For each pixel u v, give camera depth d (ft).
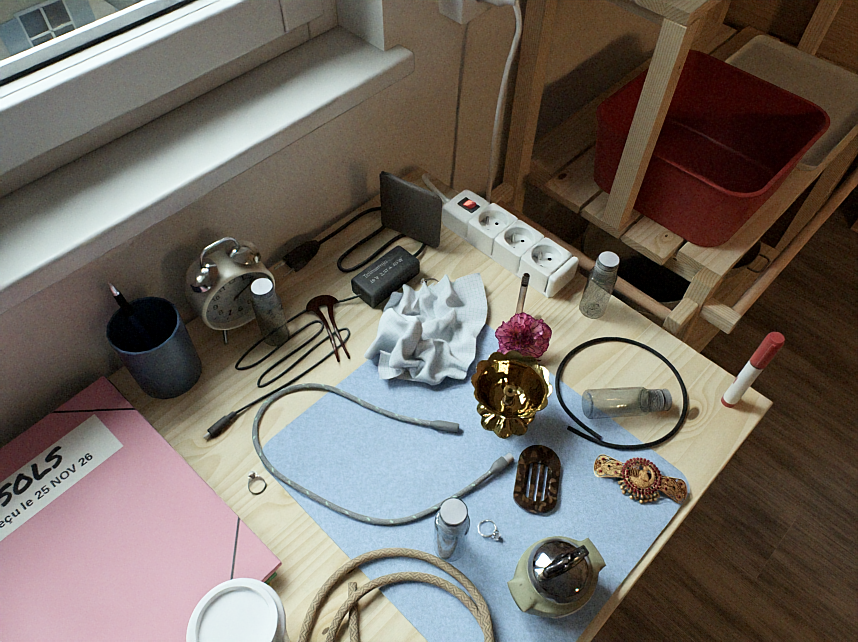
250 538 2.211
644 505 2.367
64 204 2.269
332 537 2.292
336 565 2.248
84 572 2.143
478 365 2.452
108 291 2.488
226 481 2.420
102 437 2.421
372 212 3.226
